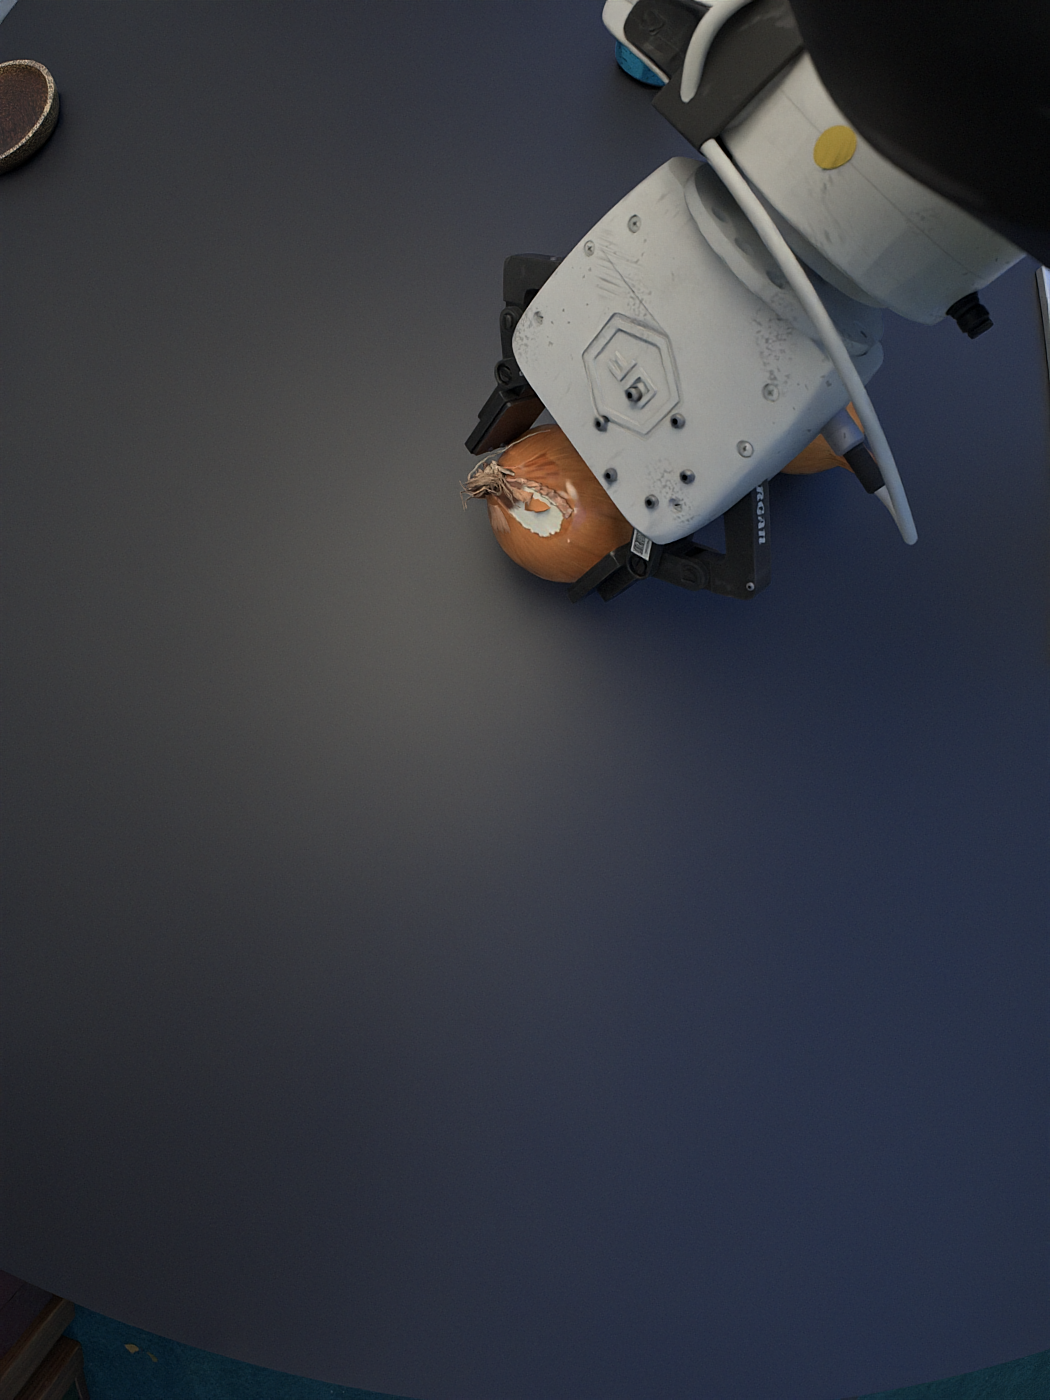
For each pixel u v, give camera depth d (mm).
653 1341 385
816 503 400
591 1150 389
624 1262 387
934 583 399
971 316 152
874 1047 391
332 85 409
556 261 242
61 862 394
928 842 395
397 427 401
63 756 396
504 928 393
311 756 396
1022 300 405
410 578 398
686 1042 391
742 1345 384
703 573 264
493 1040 391
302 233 405
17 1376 807
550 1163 389
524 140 407
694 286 187
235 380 402
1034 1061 390
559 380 242
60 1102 389
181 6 413
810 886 394
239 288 404
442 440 401
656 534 247
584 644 398
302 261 404
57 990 391
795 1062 391
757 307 178
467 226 405
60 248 405
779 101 128
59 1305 1020
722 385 198
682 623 398
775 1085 391
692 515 233
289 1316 385
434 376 402
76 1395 1019
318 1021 392
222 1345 384
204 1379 1074
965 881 394
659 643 398
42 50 413
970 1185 388
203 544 399
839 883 394
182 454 401
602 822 395
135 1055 390
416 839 395
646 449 230
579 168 406
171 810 395
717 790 395
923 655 398
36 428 401
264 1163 389
